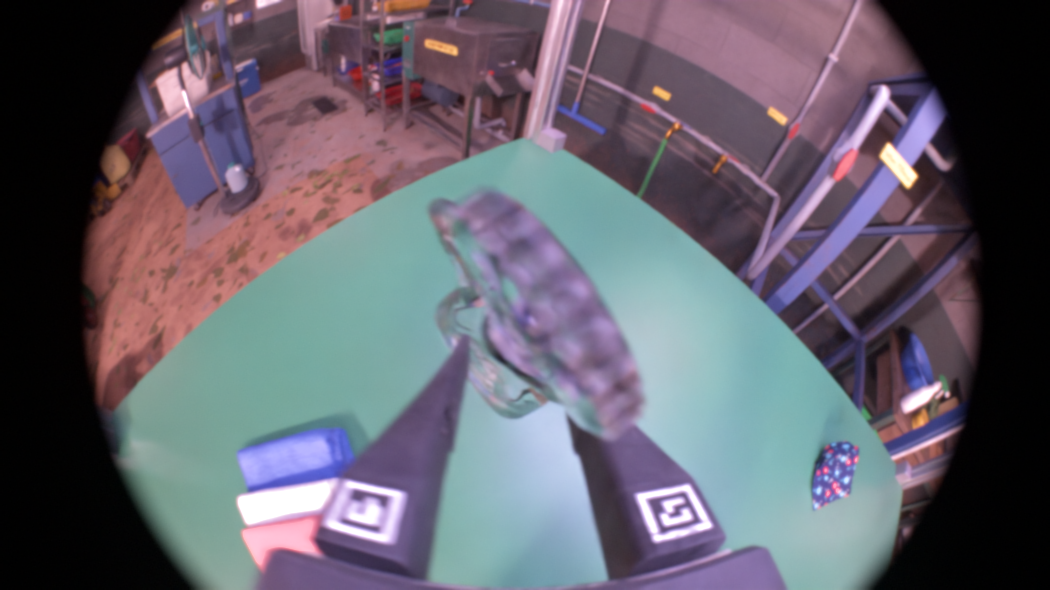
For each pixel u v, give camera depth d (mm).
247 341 294
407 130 2247
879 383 806
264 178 1729
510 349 86
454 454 288
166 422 189
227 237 1384
